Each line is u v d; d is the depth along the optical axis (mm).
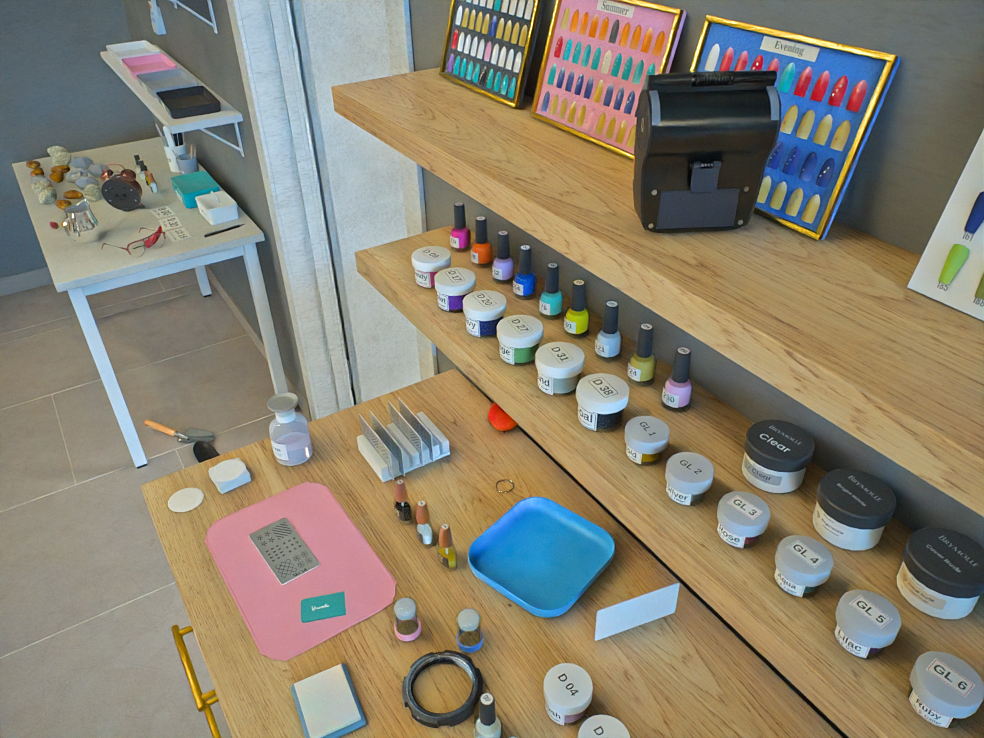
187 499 1240
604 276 687
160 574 2332
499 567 1116
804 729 912
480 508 1215
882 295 589
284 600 1075
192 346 3365
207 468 1304
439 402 1442
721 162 635
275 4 2043
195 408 3001
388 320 2723
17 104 3440
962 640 640
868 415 494
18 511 2562
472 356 995
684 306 609
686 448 841
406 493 1167
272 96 2162
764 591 683
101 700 1998
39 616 2216
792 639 643
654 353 991
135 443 2664
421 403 1441
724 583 691
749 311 573
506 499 1231
